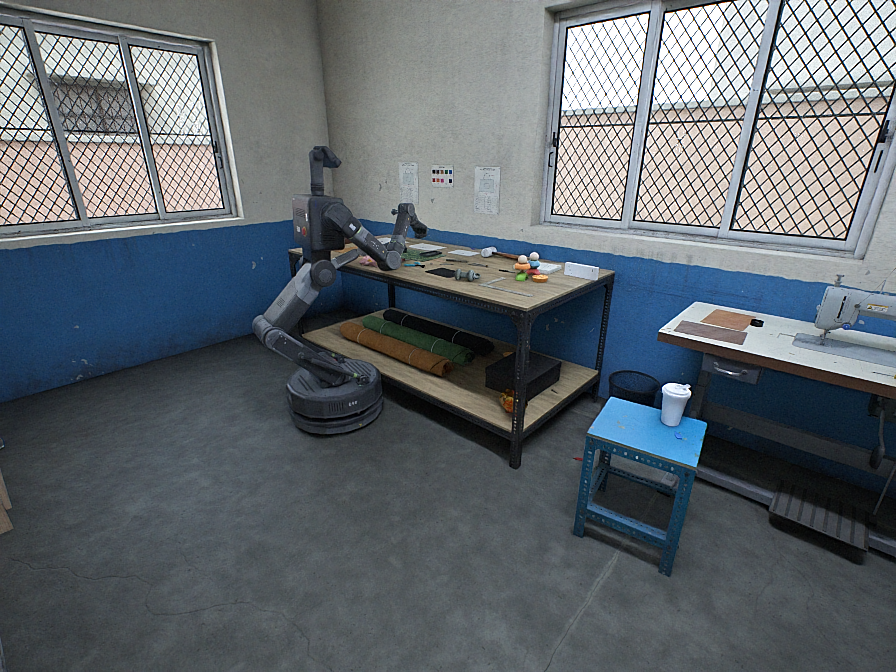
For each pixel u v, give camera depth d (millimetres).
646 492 2025
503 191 2889
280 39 3420
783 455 2236
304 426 2400
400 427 2506
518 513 1903
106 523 1843
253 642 1393
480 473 2143
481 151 2916
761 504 1957
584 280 2295
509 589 1567
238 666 1327
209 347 3548
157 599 1527
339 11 3410
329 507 1931
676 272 2332
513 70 2619
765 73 1991
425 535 1790
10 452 2282
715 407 2093
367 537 1780
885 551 1680
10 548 1723
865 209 1897
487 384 2518
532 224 2845
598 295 2653
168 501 1961
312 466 2187
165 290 3255
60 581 1590
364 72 3412
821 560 1685
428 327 3174
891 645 1391
